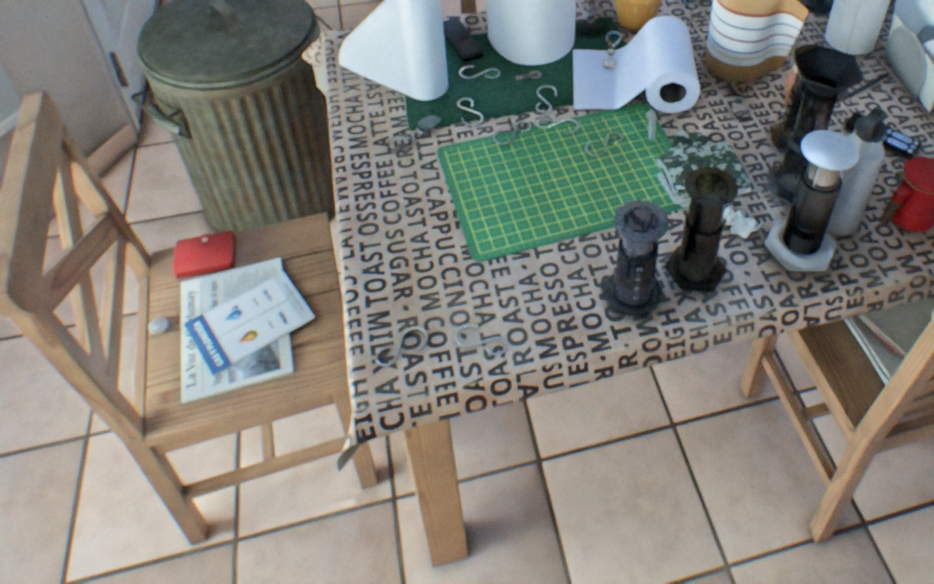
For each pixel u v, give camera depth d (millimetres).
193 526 1751
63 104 2405
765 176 1627
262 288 1758
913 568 1826
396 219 1504
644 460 1983
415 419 1255
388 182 1572
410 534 1834
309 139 2276
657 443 2016
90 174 1610
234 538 1814
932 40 1759
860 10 1866
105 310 1555
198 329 1676
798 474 1974
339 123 1685
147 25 2135
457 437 2006
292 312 1716
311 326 1704
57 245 2386
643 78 1739
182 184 2583
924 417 1634
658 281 1425
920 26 1908
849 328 1756
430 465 1500
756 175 1628
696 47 1936
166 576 1750
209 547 1798
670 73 1690
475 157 1629
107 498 1865
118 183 2575
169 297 1742
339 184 1560
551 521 1868
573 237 1491
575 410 2072
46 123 1476
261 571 1765
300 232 1887
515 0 1747
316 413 2037
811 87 1400
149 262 1804
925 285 1466
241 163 2185
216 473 1917
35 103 1478
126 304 2248
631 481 1944
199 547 1797
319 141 2323
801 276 1446
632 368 1344
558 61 1867
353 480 1918
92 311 1468
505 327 1343
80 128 2484
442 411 1264
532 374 1291
